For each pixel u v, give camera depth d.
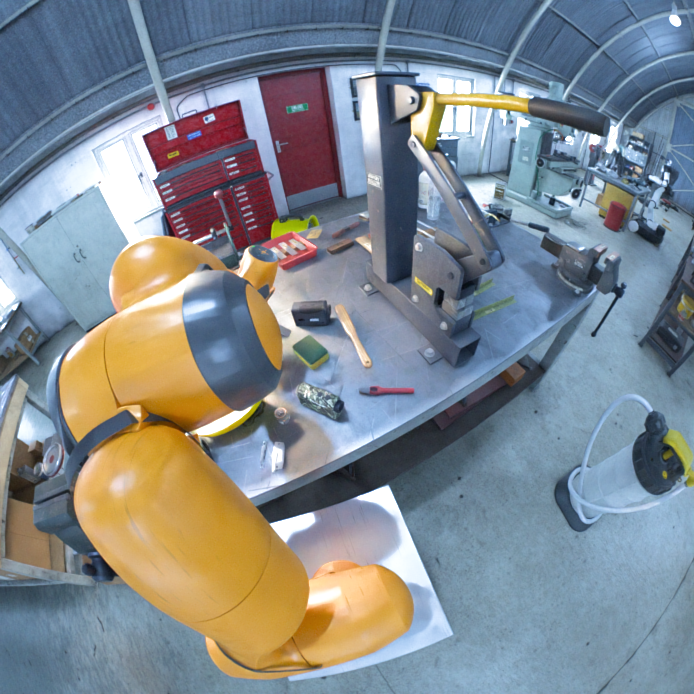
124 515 0.088
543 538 0.944
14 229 1.682
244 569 0.122
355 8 1.459
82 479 0.095
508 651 0.615
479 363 0.699
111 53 0.937
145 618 0.817
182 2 0.845
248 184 2.341
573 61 2.172
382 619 0.186
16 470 1.022
